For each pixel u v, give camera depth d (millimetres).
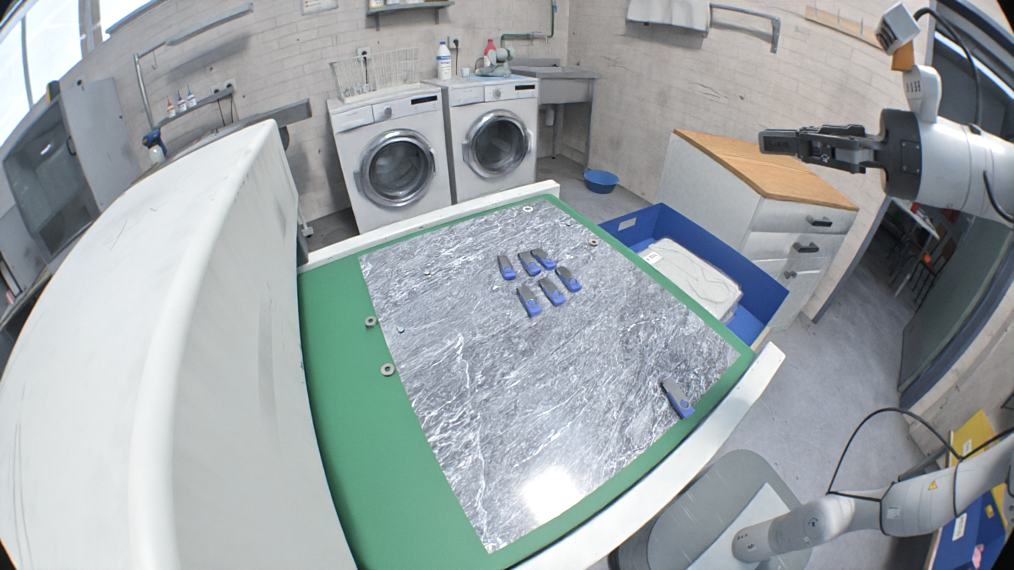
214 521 60
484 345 448
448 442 341
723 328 462
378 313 492
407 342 451
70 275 115
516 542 257
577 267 574
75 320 77
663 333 456
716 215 1017
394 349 441
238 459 98
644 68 1808
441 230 667
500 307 503
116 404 53
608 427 351
